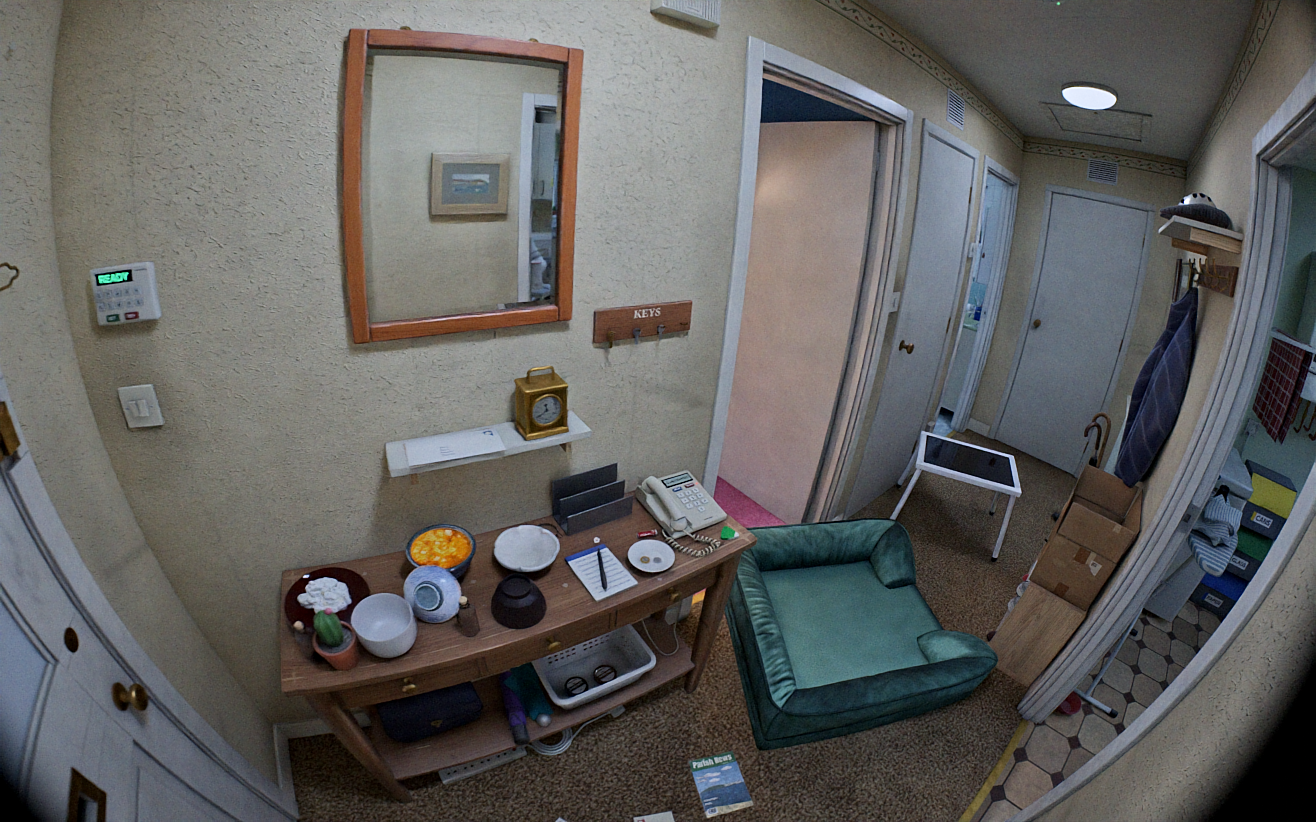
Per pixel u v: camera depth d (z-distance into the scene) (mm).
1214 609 835
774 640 1297
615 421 1184
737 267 1237
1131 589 713
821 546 1783
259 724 762
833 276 1889
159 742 345
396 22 677
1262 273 430
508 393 1006
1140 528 847
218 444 690
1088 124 1735
